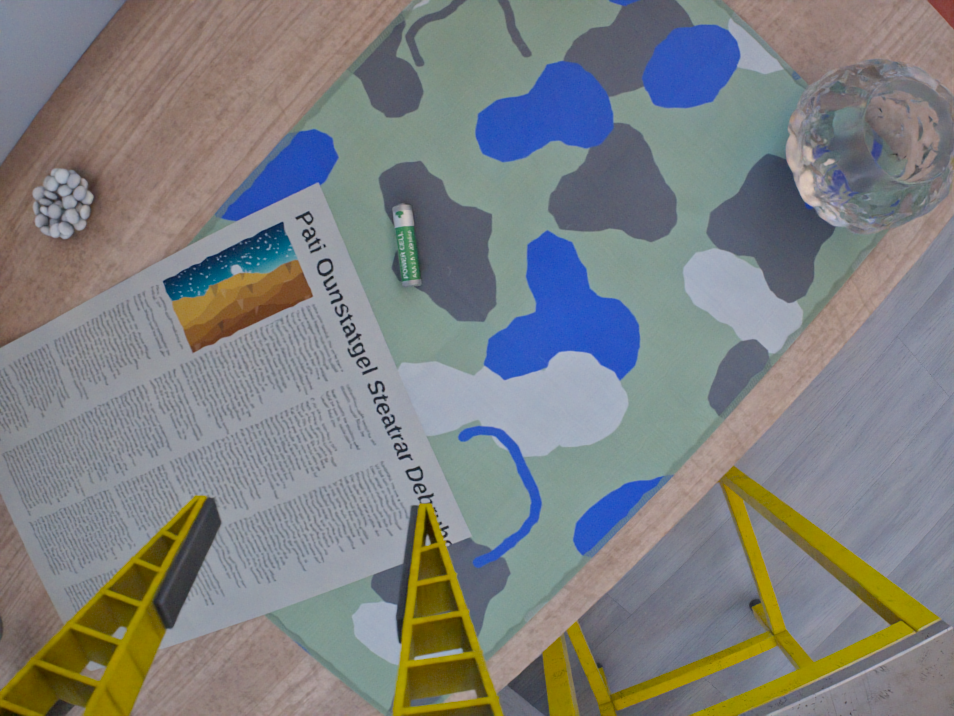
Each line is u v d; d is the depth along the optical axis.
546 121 0.320
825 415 1.120
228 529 0.346
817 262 0.320
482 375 0.333
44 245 0.338
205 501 0.141
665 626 1.168
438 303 0.330
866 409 1.116
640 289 0.326
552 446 0.335
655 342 0.328
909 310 1.096
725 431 0.331
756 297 0.323
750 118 0.315
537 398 0.333
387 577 0.345
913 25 0.306
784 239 0.320
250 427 0.340
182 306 0.335
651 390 0.330
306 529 0.344
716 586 1.157
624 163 0.320
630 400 0.331
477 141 0.322
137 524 0.349
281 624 0.351
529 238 0.326
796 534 0.716
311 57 0.323
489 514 0.339
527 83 0.318
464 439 0.336
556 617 0.344
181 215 0.333
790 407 1.122
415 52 0.319
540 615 0.344
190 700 0.359
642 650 1.174
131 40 0.325
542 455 0.335
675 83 0.315
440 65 0.320
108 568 0.353
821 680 0.474
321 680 0.354
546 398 0.332
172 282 0.334
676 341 0.327
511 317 0.329
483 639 0.346
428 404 0.335
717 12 0.310
